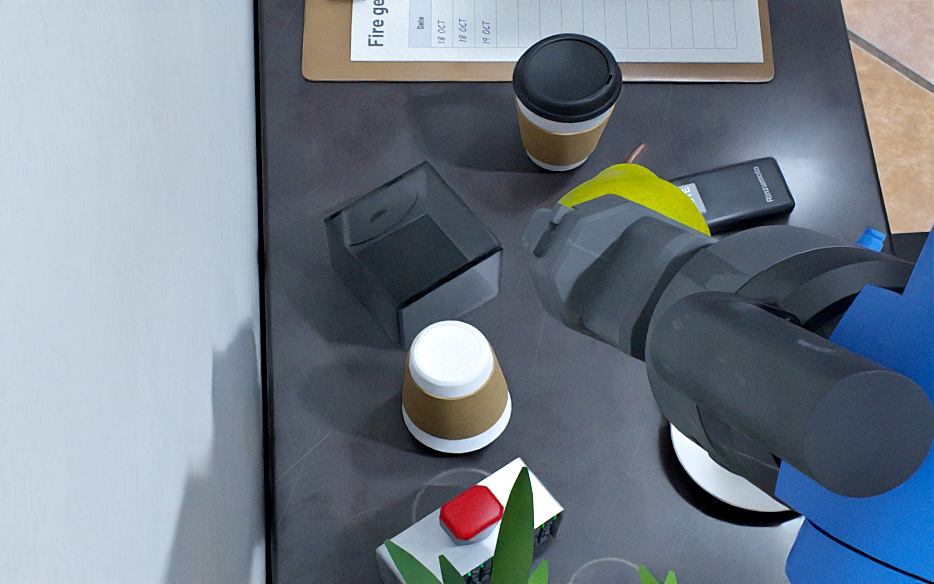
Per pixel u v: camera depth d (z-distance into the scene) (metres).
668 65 1.080
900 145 1.972
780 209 1.019
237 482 0.828
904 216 1.928
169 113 0.672
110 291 0.513
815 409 0.362
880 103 1.998
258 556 0.906
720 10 1.099
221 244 0.828
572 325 0.567
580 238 0.560
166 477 0.600
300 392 0.977
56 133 0.448
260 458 0.954
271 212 1.031
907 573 0.395
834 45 1.092
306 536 0.938
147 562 0.547
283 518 0.942
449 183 1.042
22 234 0.400
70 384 0.444
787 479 0.430
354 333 0.995
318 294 1.006
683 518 0.945
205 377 0.730
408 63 1.079
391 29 1.089
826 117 1.067
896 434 0.370
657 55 1.082
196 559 0.663
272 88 1.072
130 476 0.526
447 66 1.078
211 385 0.749
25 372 0.394
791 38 1.094
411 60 1.078
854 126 1.064
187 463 0.656
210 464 0.727
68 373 0.443
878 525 0.393
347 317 0.999
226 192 0.868
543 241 0.576
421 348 0.877
